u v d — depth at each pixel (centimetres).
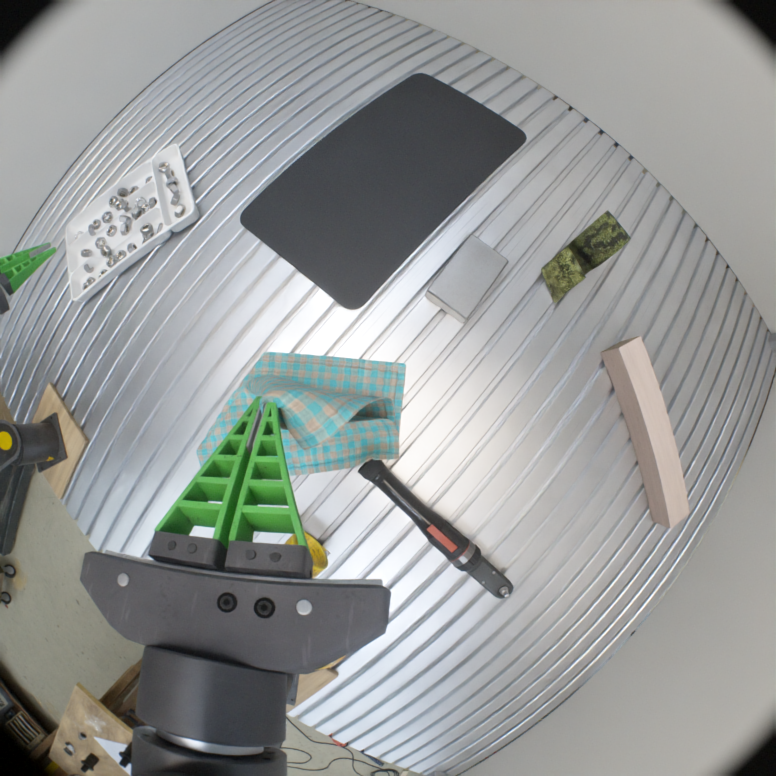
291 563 12.4
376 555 40.9
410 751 39.2
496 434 41.7
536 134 43.8
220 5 38.1
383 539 41.0
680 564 41.2
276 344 41.8
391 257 42.0
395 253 42.1
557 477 41.6
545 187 43.3
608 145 44.1
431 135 43.0
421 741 39.4
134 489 41.7
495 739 40.1
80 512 41.4
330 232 42.1
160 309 41.8
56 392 40.4
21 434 31.6
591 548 41.2
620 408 42.1
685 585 38.5
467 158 42.9
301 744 116.3
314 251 41.9
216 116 43.3
